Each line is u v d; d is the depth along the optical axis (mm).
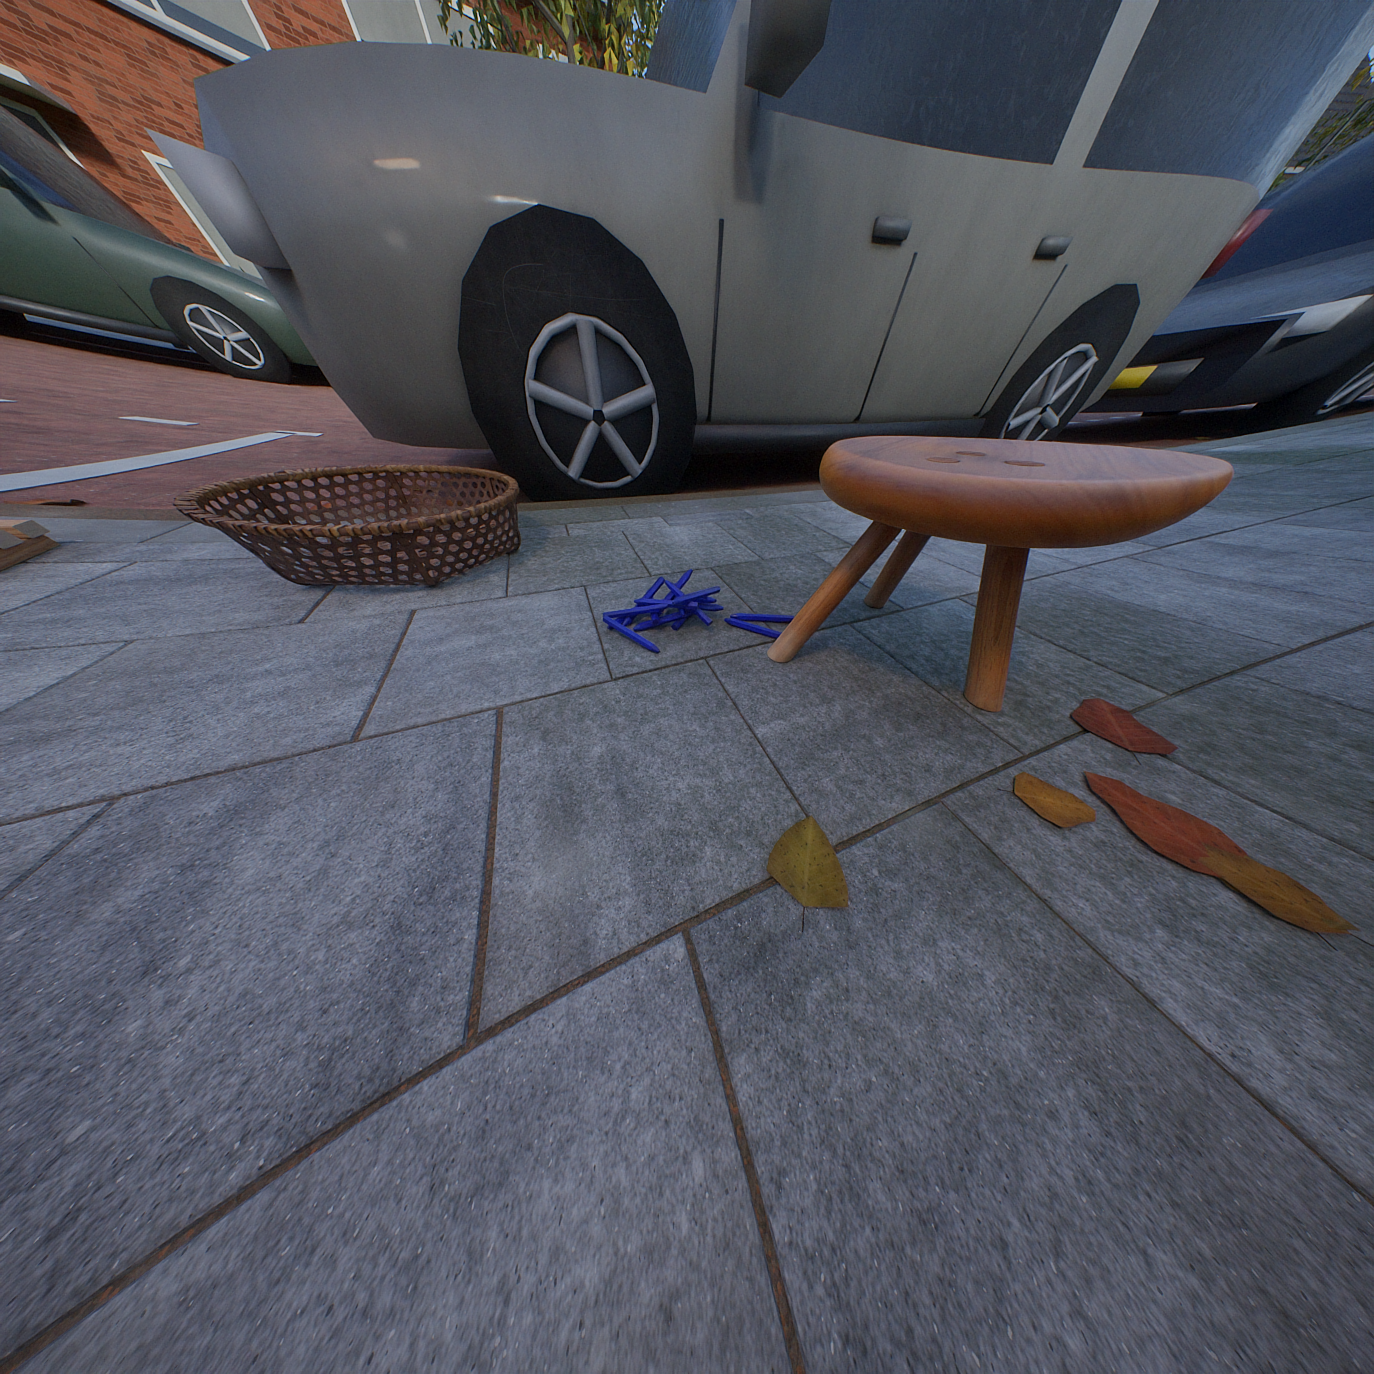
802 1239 172
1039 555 844
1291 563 796
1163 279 1575
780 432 1303
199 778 337
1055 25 1021
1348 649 554
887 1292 167
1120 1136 201
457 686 433
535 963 234
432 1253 170
